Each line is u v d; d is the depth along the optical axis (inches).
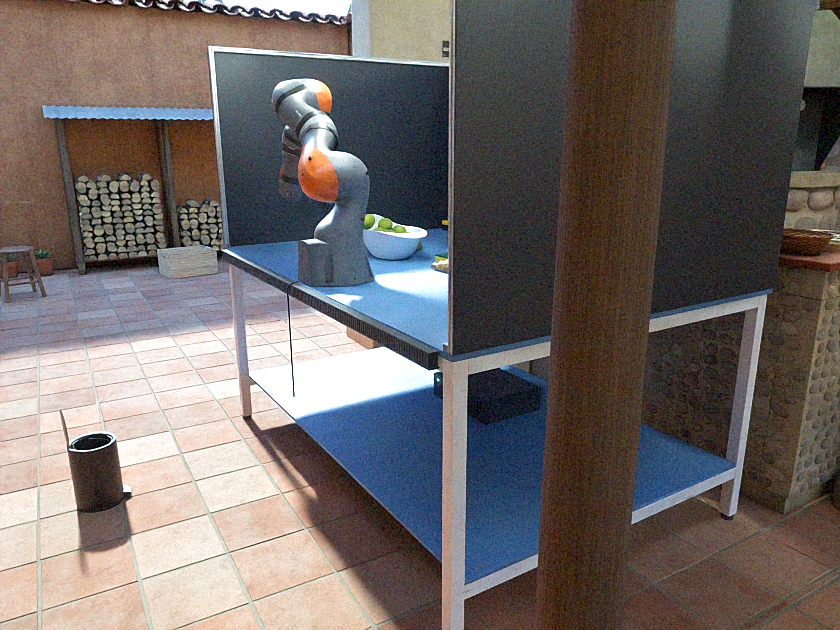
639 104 31.47
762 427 93.89
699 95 67.46
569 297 35.14
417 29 174.96
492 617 73.88
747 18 68.80
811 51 171.50
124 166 283.70
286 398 113.78
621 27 30.62
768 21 70.80
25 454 113.38
